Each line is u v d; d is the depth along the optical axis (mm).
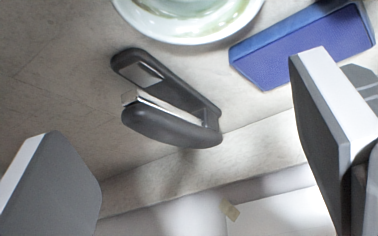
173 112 328
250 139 447
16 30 255
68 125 412
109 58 295
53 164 75
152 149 510
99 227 669
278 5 252
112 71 314
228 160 467
